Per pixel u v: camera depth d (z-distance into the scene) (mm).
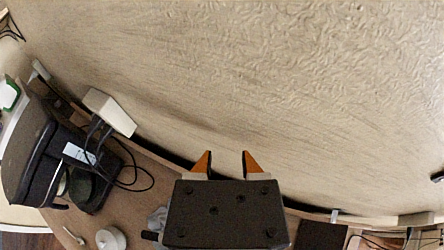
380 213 249
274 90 84
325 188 203
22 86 278
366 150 89
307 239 321
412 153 62
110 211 350
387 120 59
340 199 233
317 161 136
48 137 158
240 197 88
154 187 403
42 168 148
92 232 305
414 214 164
